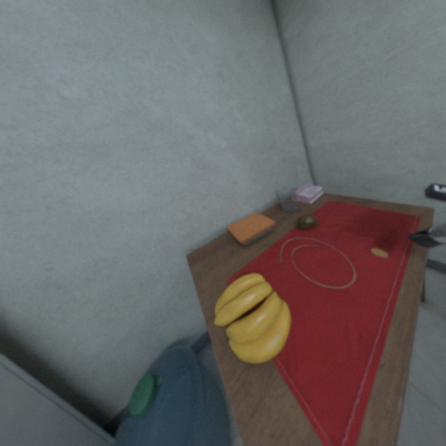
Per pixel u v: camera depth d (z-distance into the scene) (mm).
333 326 263
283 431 178
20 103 355
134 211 491
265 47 810
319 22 702
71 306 413
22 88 356
